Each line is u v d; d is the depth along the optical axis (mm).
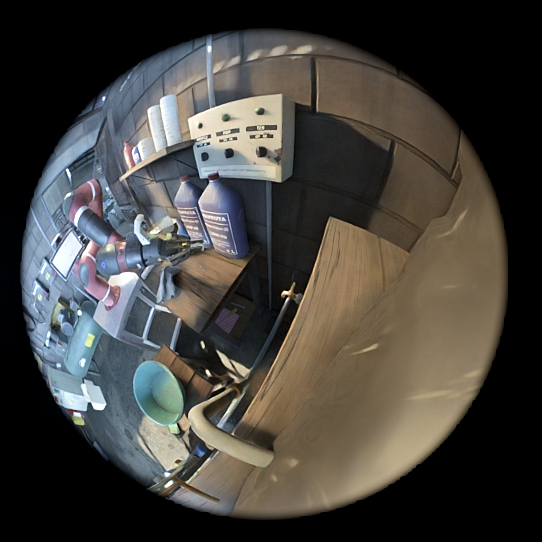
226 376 959
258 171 341
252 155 305
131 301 618
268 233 591
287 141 262
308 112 205
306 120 227
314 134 256
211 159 354
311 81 107
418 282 58
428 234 69
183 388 462
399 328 55
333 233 348
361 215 381
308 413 94
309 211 478
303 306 235
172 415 352
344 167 296
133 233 258
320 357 184
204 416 98
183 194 465
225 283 574
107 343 989
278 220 578
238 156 320
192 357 1087
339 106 150
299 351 192
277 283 977
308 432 66
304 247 625
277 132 229
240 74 115
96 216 225
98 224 233
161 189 737
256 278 909
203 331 475
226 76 120
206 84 145
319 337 202
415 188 197
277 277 920
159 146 319
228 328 1072
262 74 113
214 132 267
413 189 205
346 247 317
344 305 231
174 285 570
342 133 216
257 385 962
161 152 252
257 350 1148
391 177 231
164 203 856
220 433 79
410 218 271
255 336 1224
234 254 615
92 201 244
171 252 317
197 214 526
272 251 750
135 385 357
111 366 818
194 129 264
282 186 447
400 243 353
